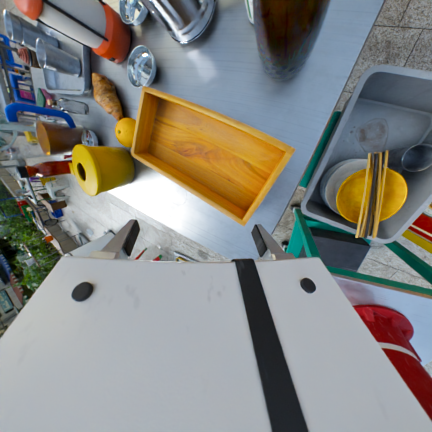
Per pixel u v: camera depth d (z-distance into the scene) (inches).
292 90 7.54
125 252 3.36
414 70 8.40
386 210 11.97
